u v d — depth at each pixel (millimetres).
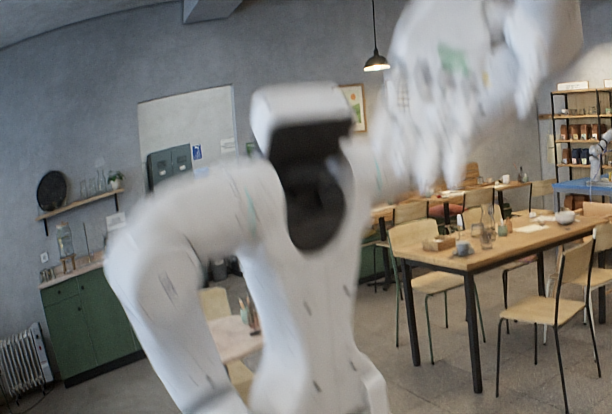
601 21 6281
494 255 2937
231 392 650
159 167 5352
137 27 3522
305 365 678
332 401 733
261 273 627
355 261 720
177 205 473
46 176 3196
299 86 4959
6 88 2609
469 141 773
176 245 466
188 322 530
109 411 3031
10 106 2704
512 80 733
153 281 451
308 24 4843
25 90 2793
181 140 5870
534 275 5269
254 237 568
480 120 751
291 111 558
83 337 3454
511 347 3671
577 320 4036
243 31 4354
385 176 740
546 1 533
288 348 684
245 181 542
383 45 5555
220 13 3968
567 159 7076
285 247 604
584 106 6914
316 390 700
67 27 2945
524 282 5075
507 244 3167
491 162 7080
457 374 3346
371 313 4601
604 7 6169
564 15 574
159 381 3504
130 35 3494
